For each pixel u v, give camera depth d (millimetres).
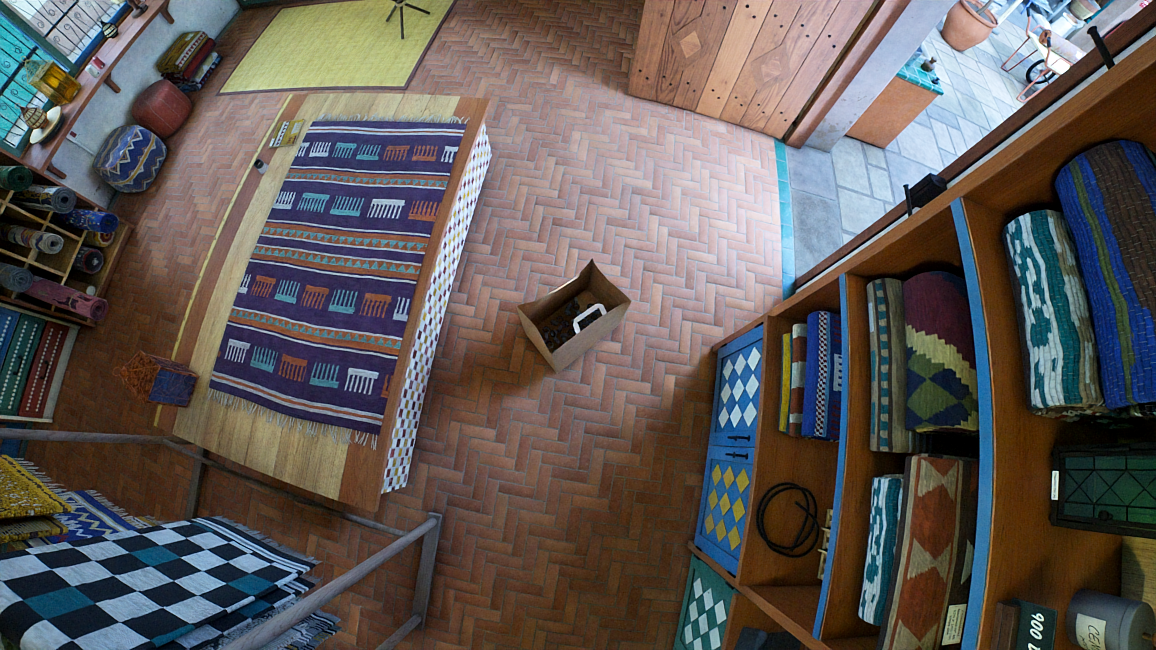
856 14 1349
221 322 1389
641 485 1707
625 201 2099
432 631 1487
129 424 1656
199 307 1403
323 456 1266
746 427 1358
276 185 1576
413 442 1650
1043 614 290
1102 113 288
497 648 1478
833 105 1862
